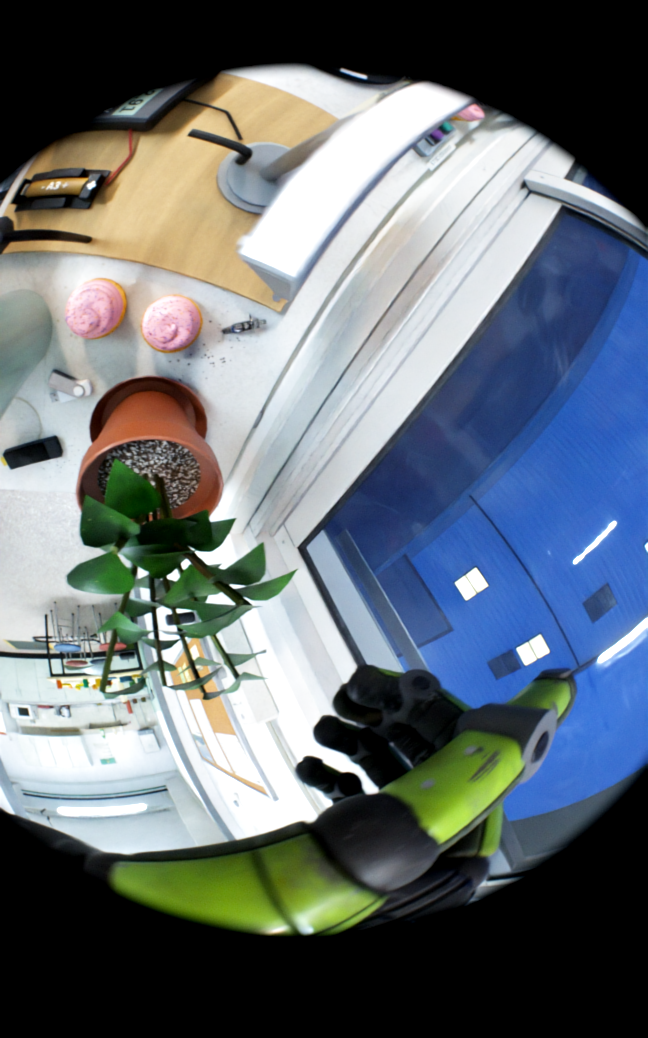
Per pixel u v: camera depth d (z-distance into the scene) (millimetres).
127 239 121
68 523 1267
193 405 306
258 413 369
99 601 2071
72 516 1250
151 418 206
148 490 177
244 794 492
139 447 208
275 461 387
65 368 190
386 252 204
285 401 335
